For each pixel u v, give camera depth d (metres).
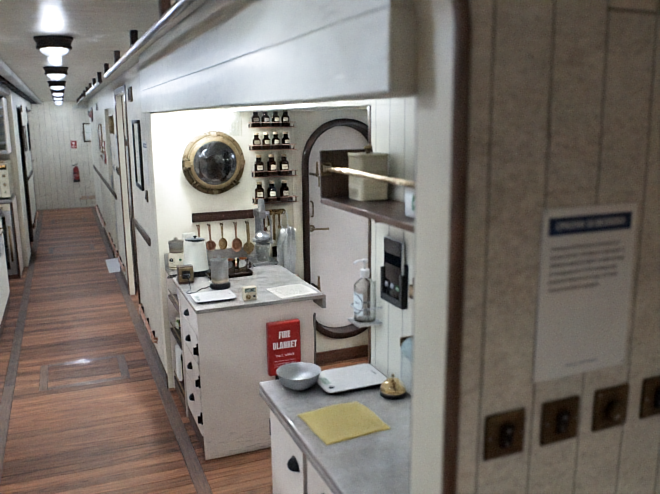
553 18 0.968
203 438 3.448
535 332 1.067
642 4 1.030
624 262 1.115
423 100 0.997
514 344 1.055
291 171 4.362
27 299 6.469
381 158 1.954
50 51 2.851
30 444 3.561
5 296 5.915
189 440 3.609
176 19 2.451
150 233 4.467
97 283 7.078
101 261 8.170
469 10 0.896
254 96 1.665
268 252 4.176
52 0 1.991
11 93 7.617
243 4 1.687
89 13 2.260
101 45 3.260
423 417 1.086
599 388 1.153
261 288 3.609
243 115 4.169
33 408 4.012
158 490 3.119
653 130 1.089
